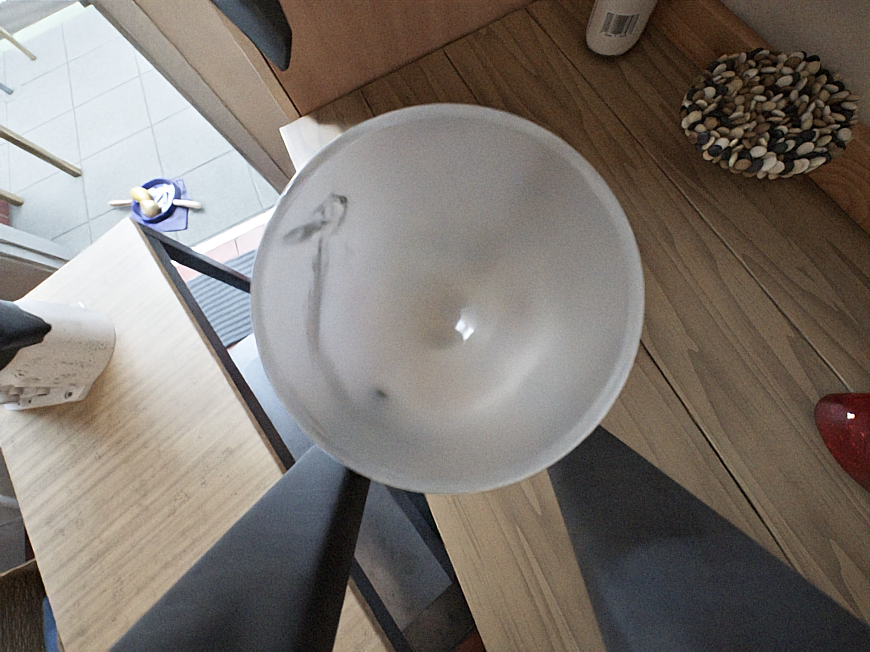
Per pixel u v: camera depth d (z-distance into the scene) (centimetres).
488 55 40.5
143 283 56.4
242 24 7.1
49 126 181.7
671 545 5.3
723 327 28.8
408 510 86.6
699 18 33.5
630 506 6.0
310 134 41.2
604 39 35.7
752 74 25.4
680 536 5.4
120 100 179.0
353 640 38.6
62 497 48.3
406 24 40.3
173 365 51.5
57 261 115.3
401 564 80.4
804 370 27.0
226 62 82.3
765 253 29.9
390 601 78.7
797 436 25.9
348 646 38.5
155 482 46.9
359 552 82.4
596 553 5.6
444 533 27.6
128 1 65.4
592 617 24.8
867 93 26.6
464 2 40.9
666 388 28.1
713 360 28.2
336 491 7.2
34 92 191.6
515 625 25.3
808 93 24.7
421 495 93.0
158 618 5.3
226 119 93.1
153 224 150.7
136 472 47.7
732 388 27.4
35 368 45.8
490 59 40.3
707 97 25.9
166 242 66.4
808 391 26.6
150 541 44.9
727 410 27.1
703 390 27.7
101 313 55.7
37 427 52.0
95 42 196.1
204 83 83.2
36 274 111.5
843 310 27.8
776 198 31.0
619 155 34.5
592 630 24.6
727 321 28.8
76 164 170.6
